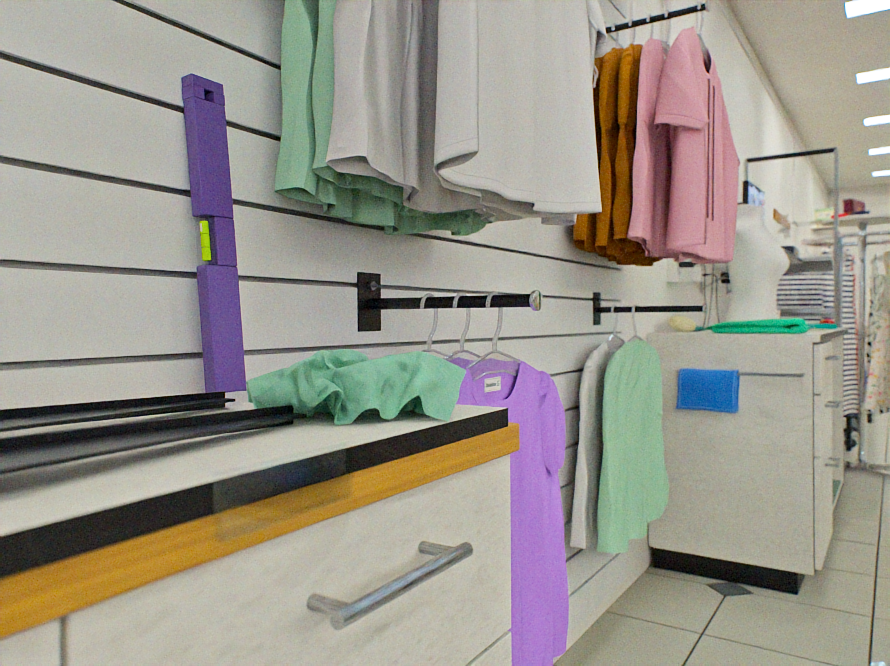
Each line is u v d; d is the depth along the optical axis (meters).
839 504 3.470
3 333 0.695
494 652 0.680
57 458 0.366
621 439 1.894
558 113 1.084
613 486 1.856
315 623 0.469
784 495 2.333
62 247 0.743
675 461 2.515
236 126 0.954
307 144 0.917
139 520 0.340
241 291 0.943
